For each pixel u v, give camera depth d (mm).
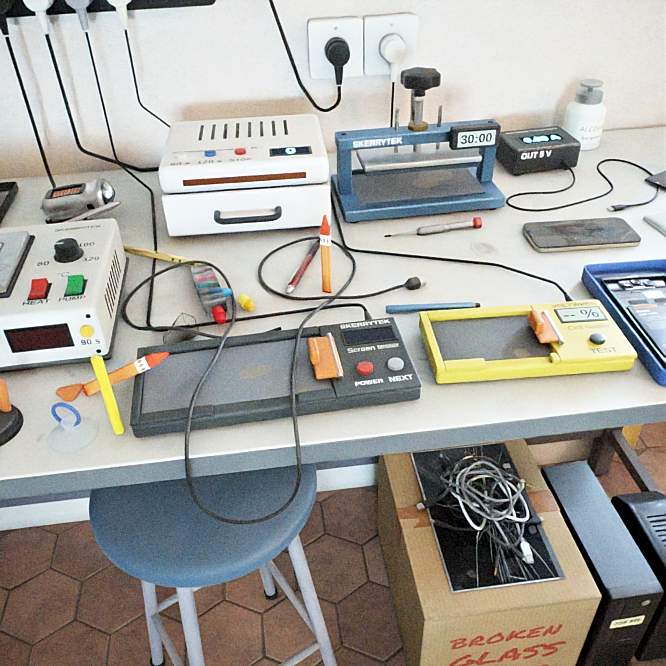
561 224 889
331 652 1166
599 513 1239
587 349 651
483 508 1174
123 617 1413
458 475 1246
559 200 965
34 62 1006
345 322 743
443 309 748
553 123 1170
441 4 1030
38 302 663
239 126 953
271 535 856
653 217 899
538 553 1159
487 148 940
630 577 1133
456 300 770
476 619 1090
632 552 1171
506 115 1150
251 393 623
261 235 909
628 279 777
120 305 762
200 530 863
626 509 1278
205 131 941
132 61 960
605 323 684
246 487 917
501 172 1048
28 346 666
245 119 975
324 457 610
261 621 1398
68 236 772
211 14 997
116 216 968
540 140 1025
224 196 857
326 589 1451
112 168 1118
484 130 902
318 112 1106
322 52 1015
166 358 668
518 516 1222
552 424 623
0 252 722
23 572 1507
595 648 1197
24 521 1590
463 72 1097
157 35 1005
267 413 609
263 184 866
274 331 692
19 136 1068
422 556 1165
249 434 609
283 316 755
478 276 810
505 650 1168
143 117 1075
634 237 857
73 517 1604
